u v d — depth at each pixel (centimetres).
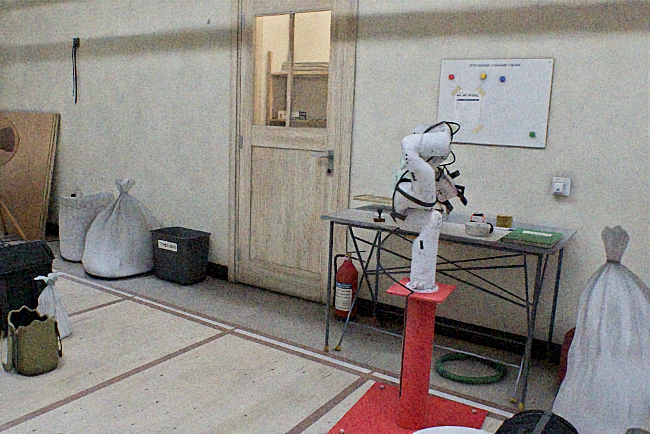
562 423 176.5
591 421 193.9
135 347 285.1
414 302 207.1
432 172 192.9
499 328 300.9
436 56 300.1
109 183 475.9
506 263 294.1
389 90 318.4
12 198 533.2
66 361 264.7
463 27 289.8
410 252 324.8
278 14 355.3
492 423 225.1
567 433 173.2
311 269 368.1
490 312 302.6
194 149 412.4
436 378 264.7
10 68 543.8
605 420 190.1
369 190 334.5
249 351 287.0
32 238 509.4
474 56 288.7
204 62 395.3
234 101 382.4
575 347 210.1
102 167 478.5
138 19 428.4
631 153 254.0
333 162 345.7
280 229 378.2
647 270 256.6
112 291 372.9
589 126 262.6
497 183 291.1
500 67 280.8
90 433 205.5
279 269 382.0
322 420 223.2
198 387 246.0
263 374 261.7
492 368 277.8
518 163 283.7
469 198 300.7
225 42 382.0
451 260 311.3
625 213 258.8
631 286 196.1
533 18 269.8
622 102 253.2
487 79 285.3
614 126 256.5
